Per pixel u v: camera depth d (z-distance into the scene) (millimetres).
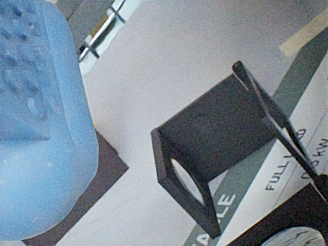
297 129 352
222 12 520
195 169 369
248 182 349
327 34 396
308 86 373
